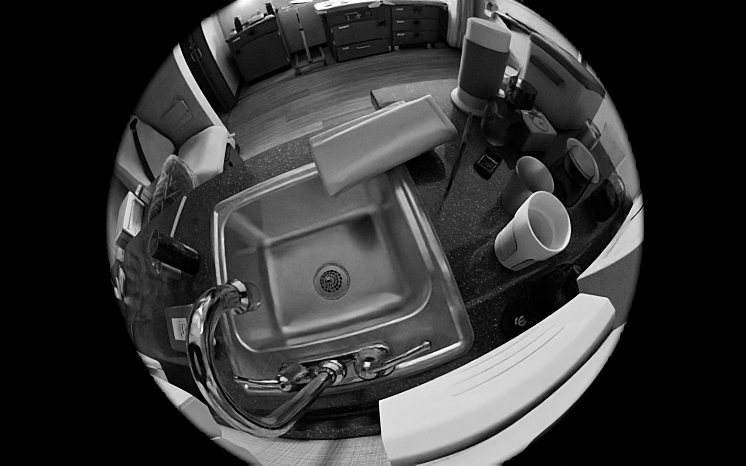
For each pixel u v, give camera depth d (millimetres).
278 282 490
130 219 554
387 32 1827
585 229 328
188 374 271
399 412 67
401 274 470
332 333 346
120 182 604
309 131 1677
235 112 1955
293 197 435
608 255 113
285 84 2023
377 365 216
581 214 341
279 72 2161
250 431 66
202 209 411
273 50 1776
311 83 1962
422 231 352
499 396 55
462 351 282
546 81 363
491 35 247
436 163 401
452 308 305
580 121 390
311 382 189
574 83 263
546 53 288
